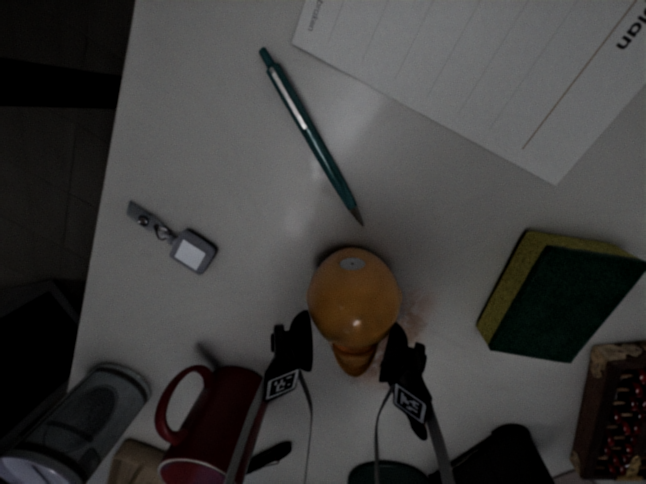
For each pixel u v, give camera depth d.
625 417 0.270
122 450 0.406
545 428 0.309
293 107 0.182
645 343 0.241
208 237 0.248
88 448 0.280
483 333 0.240
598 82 0.167
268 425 0.367
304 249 0.242
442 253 0.229
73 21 0.846
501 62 0.168
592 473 0.303
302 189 0.218
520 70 0.169
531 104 0.176
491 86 0.174
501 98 0.176
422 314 0.259
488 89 0.175
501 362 0.274
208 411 0.272
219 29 0.177
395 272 0.242
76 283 1.335
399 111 0.186
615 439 0.288
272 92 0.190
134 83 0.198
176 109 0.202
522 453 0.286
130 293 0.289
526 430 0.309
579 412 0.292
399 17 0.164
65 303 1.356
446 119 0.185
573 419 0.297
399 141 0.195
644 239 0.205
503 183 0.199
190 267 0.256
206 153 0.214
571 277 0.190
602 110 0.173
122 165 0.227
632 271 0.184
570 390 0.280
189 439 0.250
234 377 0.308
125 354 0.335
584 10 0.154
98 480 0.507
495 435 0.316
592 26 0.156
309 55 0.178
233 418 0.272
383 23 0.166
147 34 0.183
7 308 1.150
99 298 0.298
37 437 0.265
